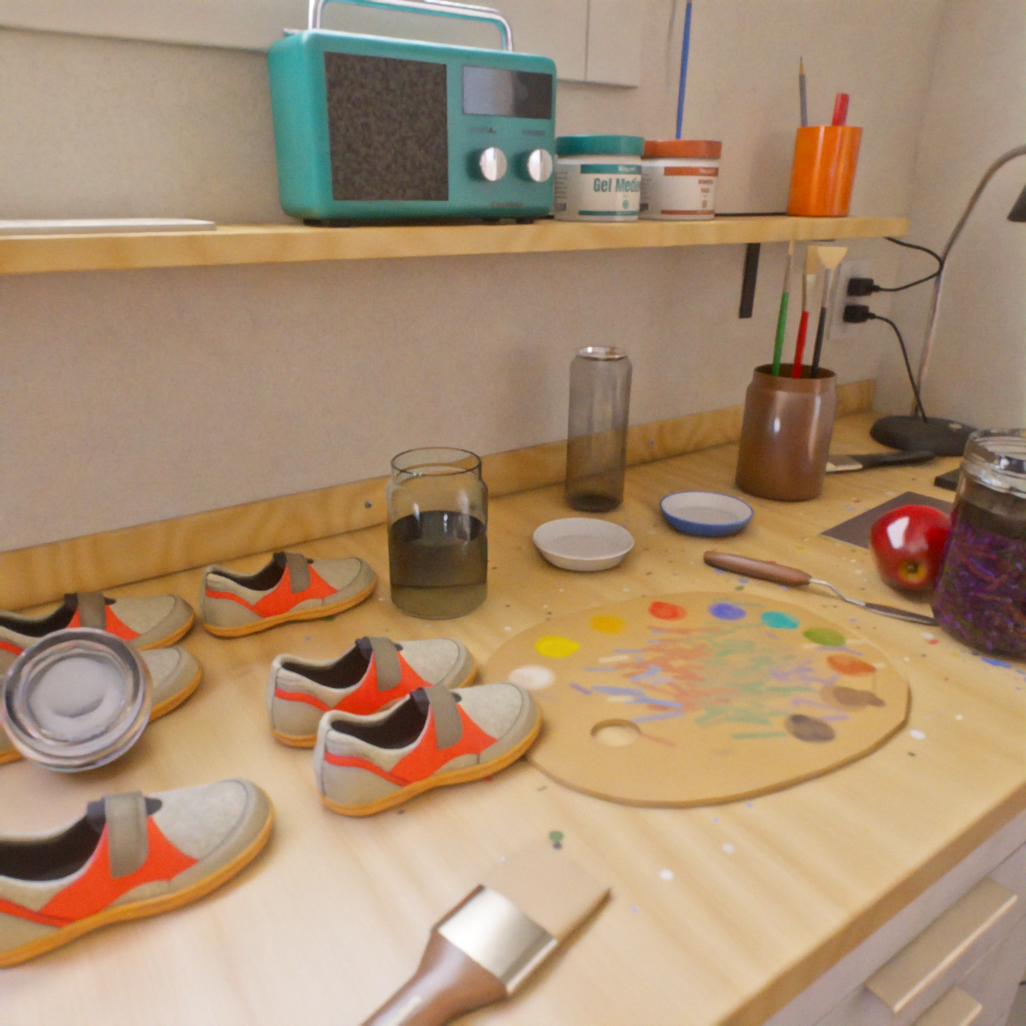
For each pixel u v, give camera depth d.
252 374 0.743
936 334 1.238
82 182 0.622
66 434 0.670
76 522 0.696
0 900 0.361
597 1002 0.358
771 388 0.900
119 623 0.601
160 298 0.679
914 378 1.281
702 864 0.431
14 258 0.500
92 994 0.359
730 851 0.440
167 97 0.636
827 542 0.826
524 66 0.674
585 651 0.618
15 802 0.469
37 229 0.512
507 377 0.907
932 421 1.166
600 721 0.538
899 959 0.550
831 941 0.394
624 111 0.885
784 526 0.864
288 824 0.455
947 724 0.547
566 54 0.805
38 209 0.611
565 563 0.749
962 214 1.060
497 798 0.476
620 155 0.766
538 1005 0.356
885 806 0.473
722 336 1.087
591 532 0.821
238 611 0.632
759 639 0.637
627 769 0.493
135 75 0.620
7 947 0.366
